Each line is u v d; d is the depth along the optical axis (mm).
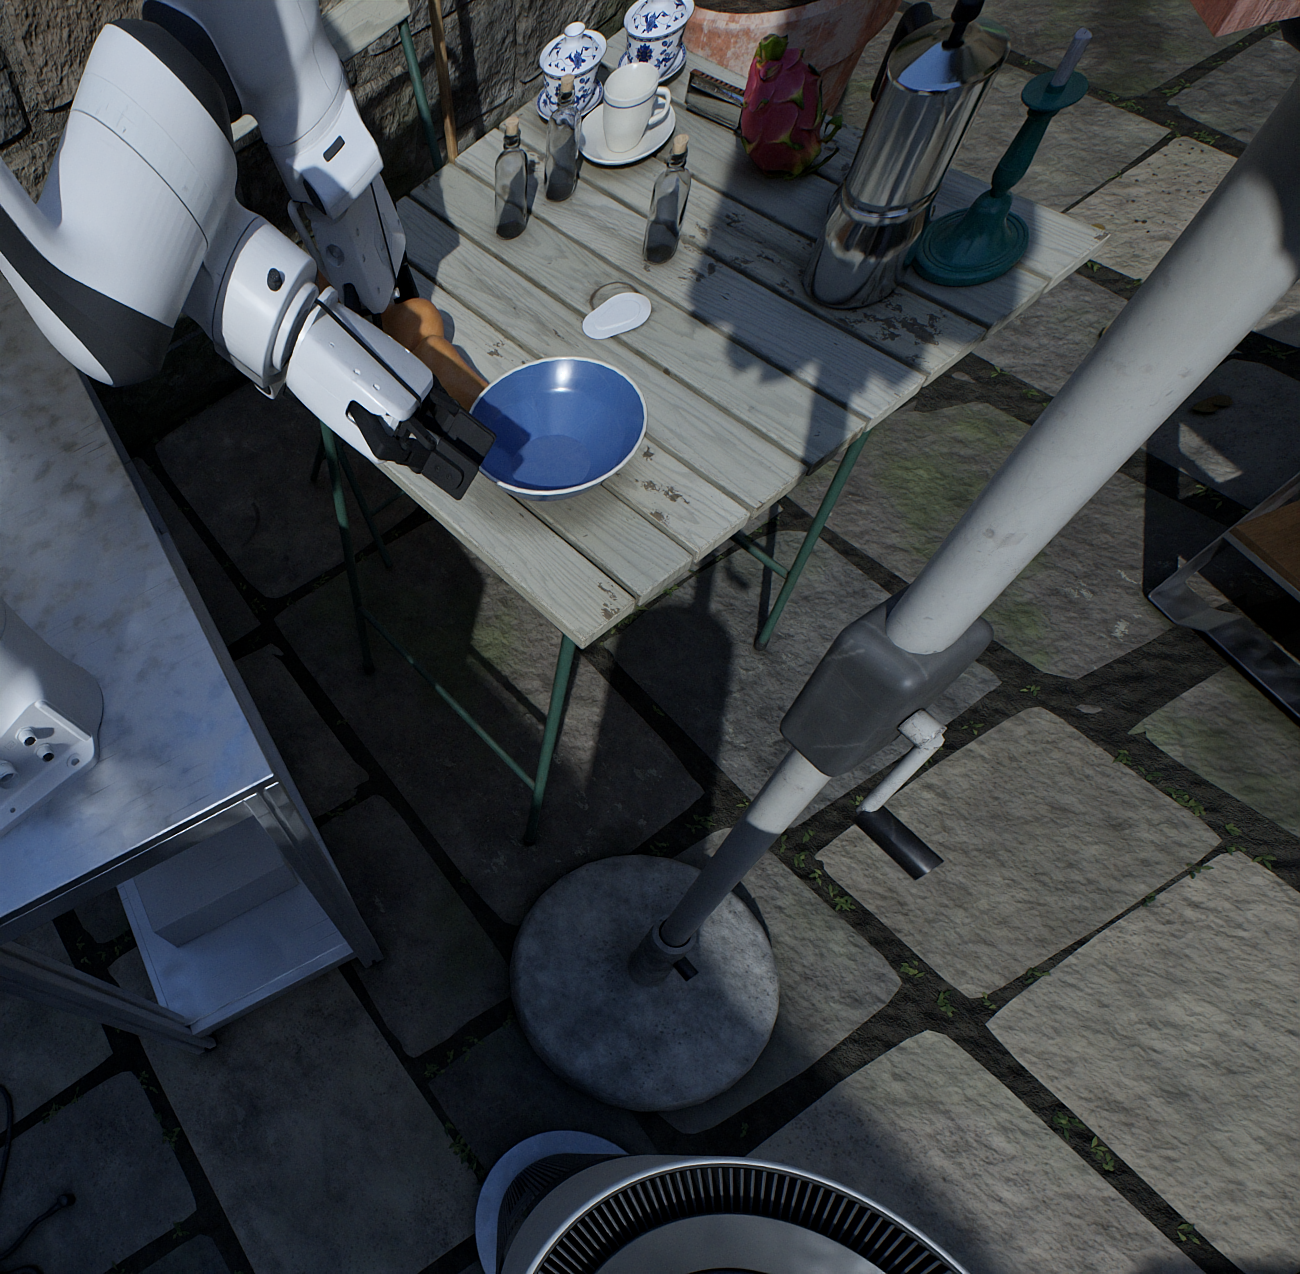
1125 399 296
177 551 1666
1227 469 1461
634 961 1189
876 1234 351
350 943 1239
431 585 1691
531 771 1498
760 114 865
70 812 742
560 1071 1263
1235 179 250
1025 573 1461
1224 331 272
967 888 1288
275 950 1302
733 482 782
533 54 1823
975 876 1292
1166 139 1739
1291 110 233
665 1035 1226
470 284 947
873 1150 1183
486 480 840
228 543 1837
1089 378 302
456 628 1641
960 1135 1171
